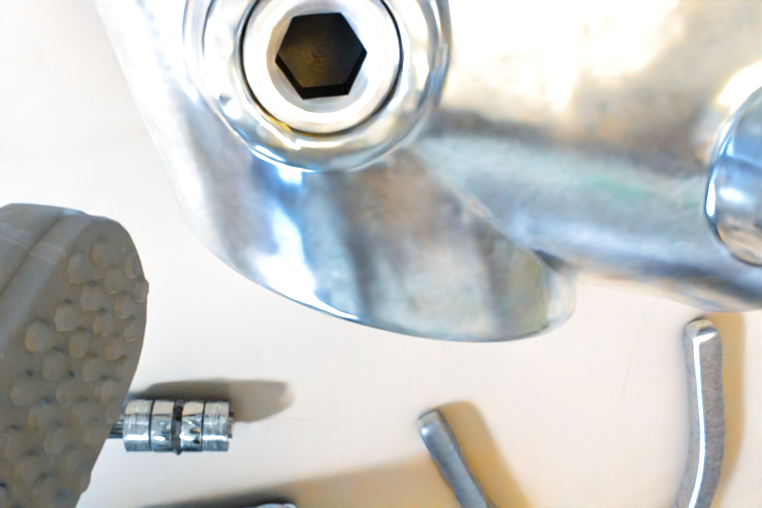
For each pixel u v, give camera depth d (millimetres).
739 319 180
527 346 179
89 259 73
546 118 90
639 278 111
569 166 94
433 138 91
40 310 65
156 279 164
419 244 97
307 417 183
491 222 100
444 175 94
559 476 198
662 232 101
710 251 103
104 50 141
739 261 105
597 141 92
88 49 141
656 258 105
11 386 62
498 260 103
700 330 173
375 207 94
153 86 95
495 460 194
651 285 114
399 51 79
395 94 78
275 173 93
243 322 170
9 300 64
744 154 90
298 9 74
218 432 169
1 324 62
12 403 62
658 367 184
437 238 97
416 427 187
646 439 195
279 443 186
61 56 141
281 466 190
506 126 90
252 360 175
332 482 193
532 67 88
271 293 167
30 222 70
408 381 181
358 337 174
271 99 78
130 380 85
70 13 138
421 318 101
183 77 91
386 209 94
